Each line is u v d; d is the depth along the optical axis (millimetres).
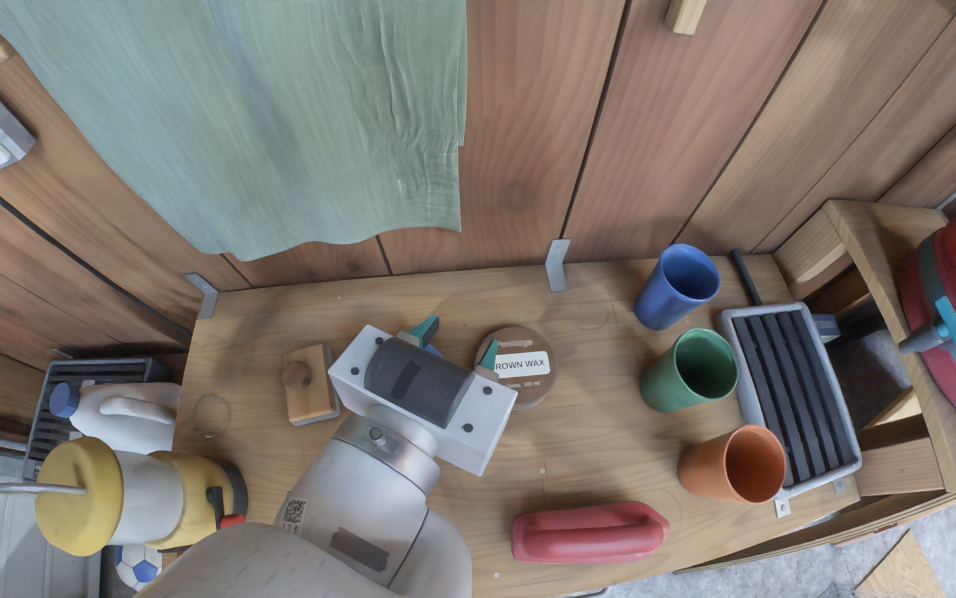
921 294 260
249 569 97
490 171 335
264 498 351
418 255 451
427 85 162
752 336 426
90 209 295
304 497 180
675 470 359
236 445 378
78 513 162
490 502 353
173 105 145
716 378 339
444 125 183
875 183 341
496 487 360
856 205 368
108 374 628
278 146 180
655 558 316
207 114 156
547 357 388
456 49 144
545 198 374
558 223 414
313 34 132
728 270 481
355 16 129
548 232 428
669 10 191
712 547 315
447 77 157
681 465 352
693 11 178
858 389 1040
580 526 308
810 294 673
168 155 170
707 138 300
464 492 358
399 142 197
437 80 159
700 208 396
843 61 205
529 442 381
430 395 222
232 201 211
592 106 273
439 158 204
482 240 434
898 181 332
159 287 450
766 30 196
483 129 291
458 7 126
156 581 81
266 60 133
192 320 553
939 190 339
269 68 136
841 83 224
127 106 139
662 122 286
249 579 93
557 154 320
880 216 361
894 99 226
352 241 263
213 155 178
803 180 346
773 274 477
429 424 226
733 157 320
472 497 356
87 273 392
